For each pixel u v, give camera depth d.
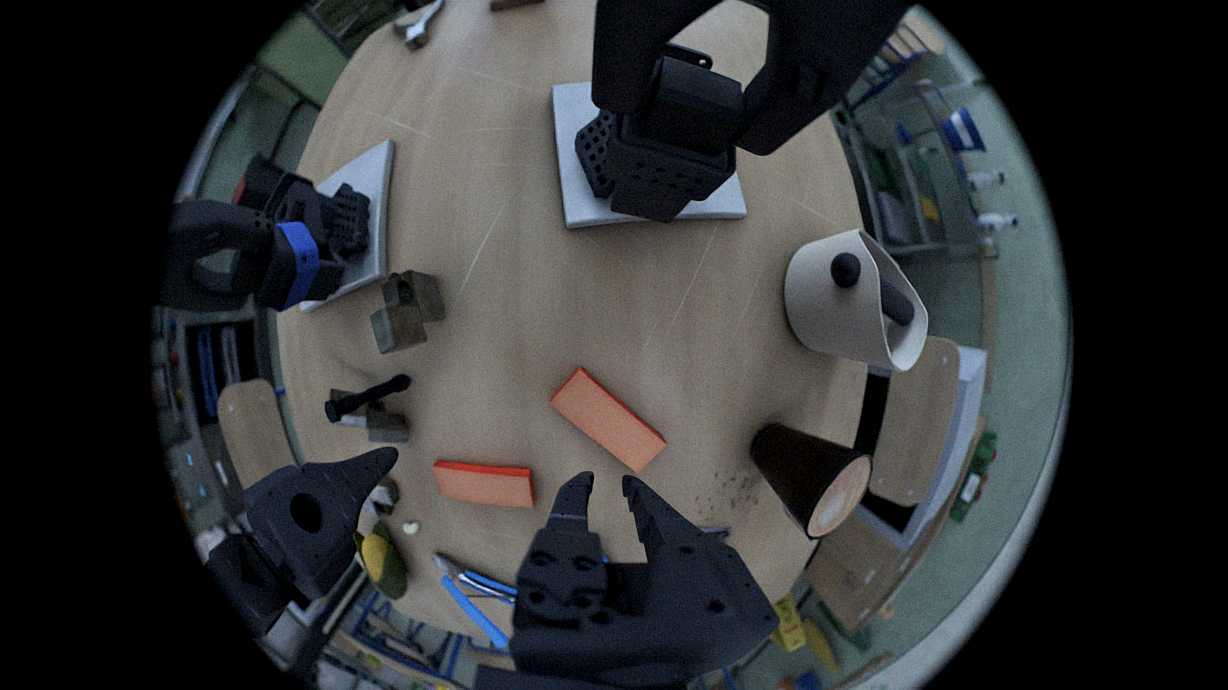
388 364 0.190
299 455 0.870
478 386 0.201
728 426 0.225
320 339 0.177
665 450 0.222
